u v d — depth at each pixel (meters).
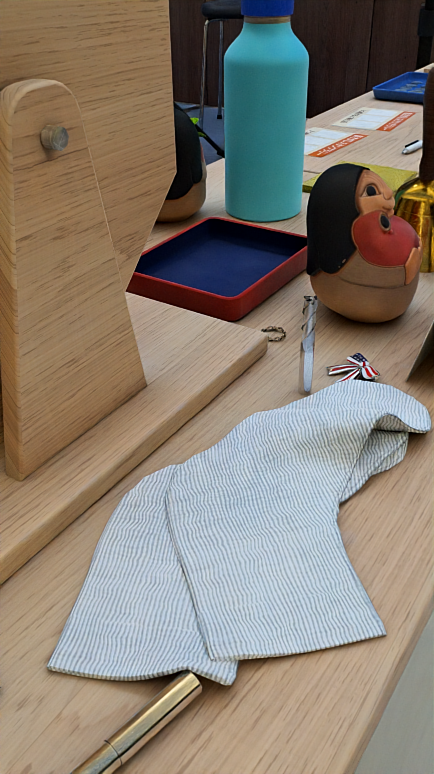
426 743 0.641
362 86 3.312
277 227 0.790
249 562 0.370
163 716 0.296
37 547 0.384
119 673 0.319
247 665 0.327
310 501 0.409
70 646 0.333
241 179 0.784
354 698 0.313
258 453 0.439
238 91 0.737
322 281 0.577
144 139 0.450
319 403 0.497
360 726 0.302
